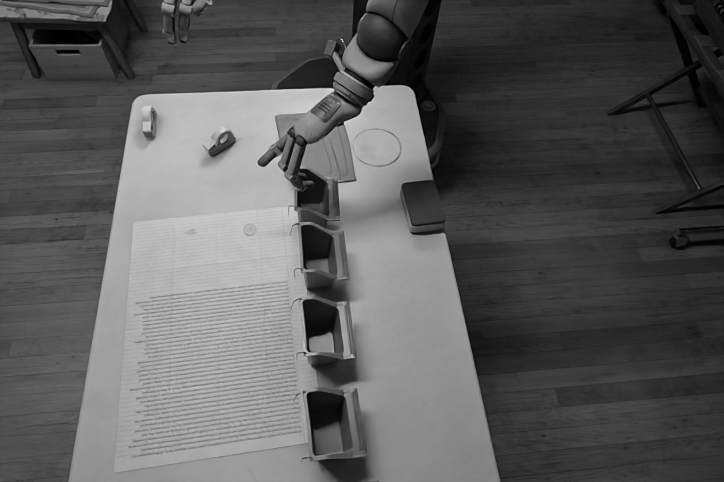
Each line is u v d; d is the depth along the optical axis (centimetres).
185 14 71.7
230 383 79.0
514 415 150.3
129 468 72.4
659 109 218.2
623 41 240.6
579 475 142.6
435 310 86.7
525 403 152.3
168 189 97.3
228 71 219.6
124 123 202.2
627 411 152.2
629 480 142.5
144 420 75.8
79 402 147.4
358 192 98.7
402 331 84.6
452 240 180.4
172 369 79.8
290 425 76.2
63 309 161.6
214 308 85.2
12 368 151.6
